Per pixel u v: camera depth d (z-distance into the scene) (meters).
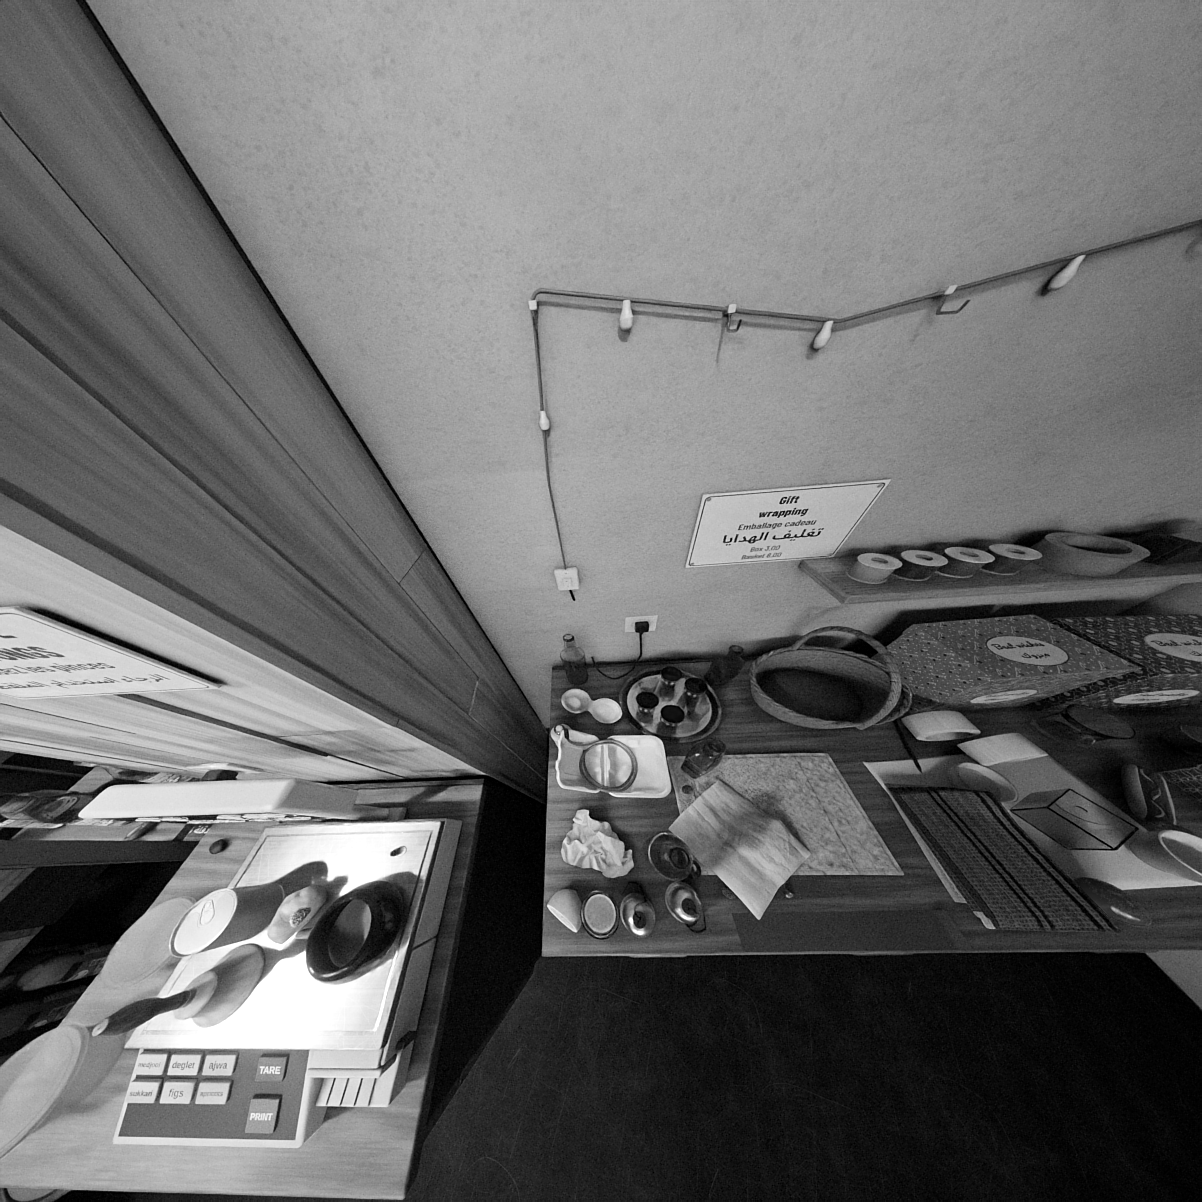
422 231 0.294
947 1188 0.685
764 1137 0.746
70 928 1.000
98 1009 0.492
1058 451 0.478
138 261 0.227
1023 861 0.525
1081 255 0.306
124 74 0.232
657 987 0.938
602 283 0.324
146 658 0.256
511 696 1.046
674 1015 0.895
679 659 0.999
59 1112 0.421
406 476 0.487
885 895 0.520
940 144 0.263
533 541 0.597
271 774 0.689
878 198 0.284
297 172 0.267
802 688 0.839
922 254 0.312
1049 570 0.552
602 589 0.715
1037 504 0.555
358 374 0.381
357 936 0.454
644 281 0.323
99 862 0.576
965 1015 0.856
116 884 1.084
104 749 0.498
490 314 0.341
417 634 0.532
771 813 0.622
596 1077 0.827
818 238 0.303
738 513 0.551
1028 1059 0.797
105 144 0.217
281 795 0.351
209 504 0.252
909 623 0.859
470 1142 0.771
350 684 0.373
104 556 0.192
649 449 0.462
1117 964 0.902
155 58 0.227
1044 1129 0.727
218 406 0.269
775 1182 0.705
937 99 0.247
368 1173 0.371
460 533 0.578
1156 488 0.534
